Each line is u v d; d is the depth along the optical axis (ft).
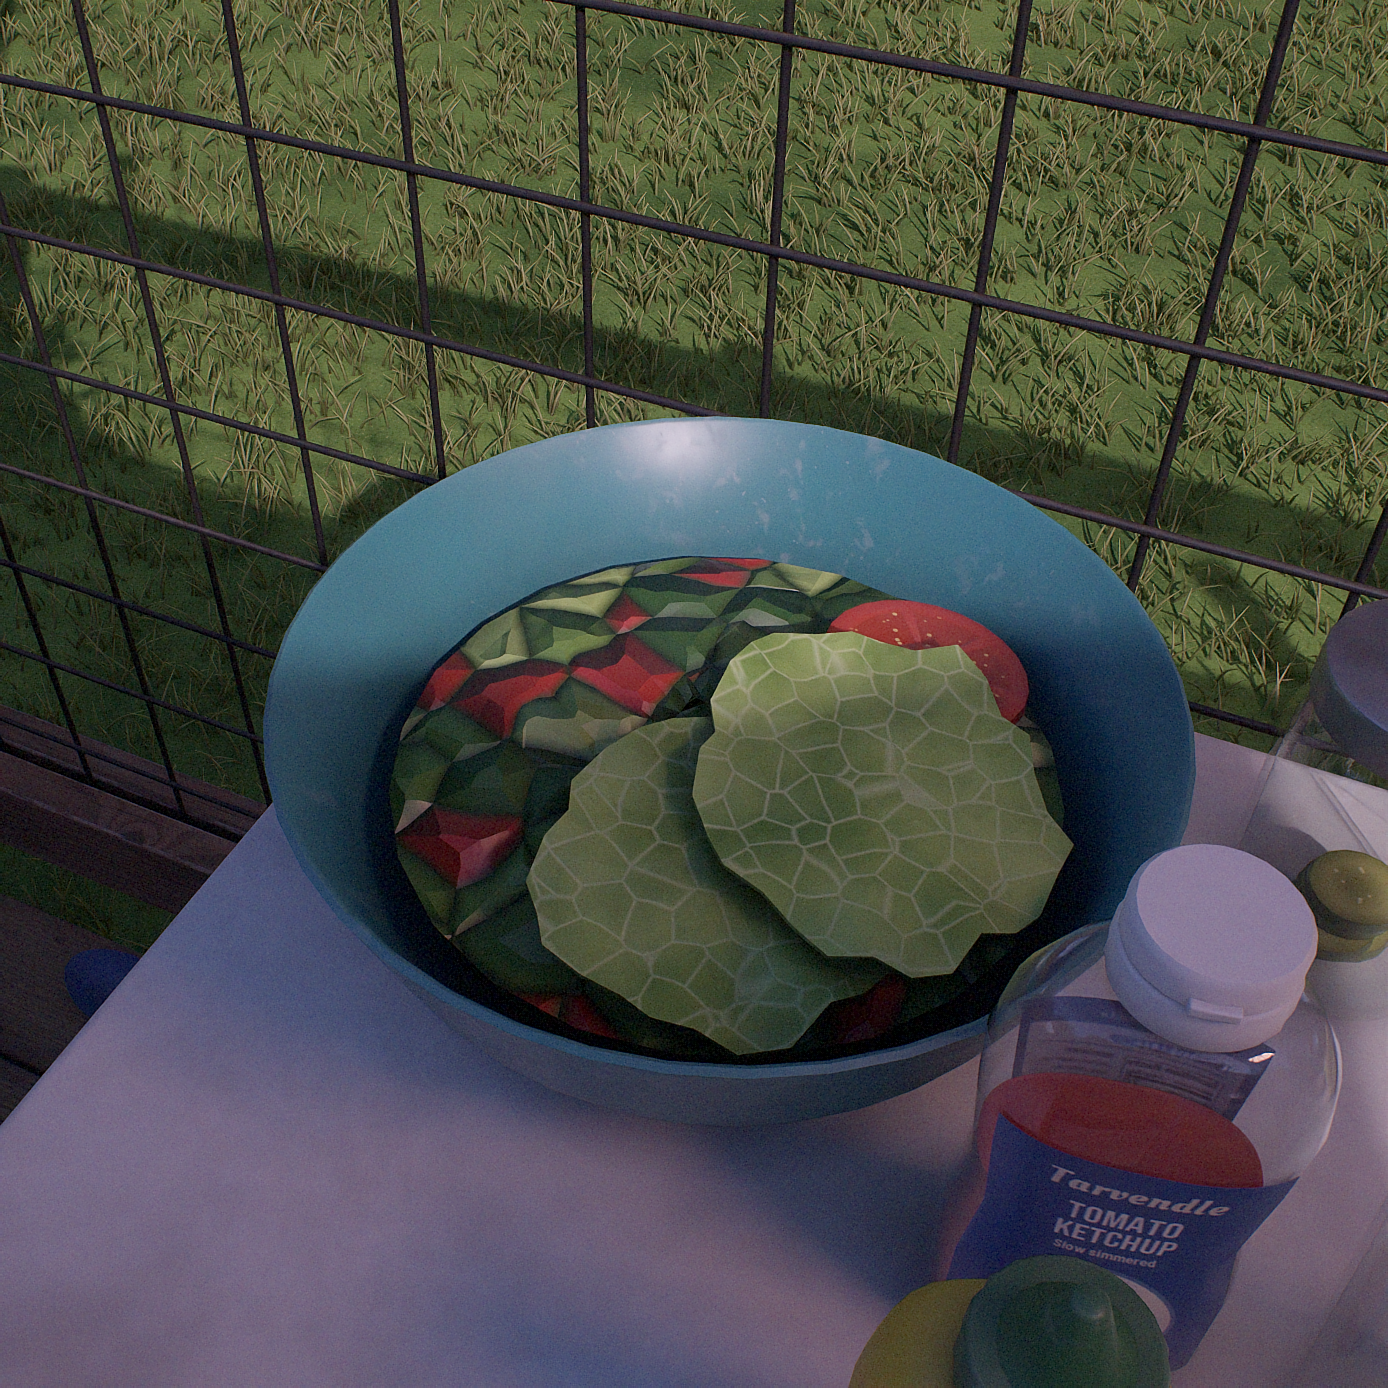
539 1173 1.591
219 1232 1.535
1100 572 1.718
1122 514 8.619
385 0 13.747
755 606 1.819
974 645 1.788
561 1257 1.526
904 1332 1.035
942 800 1.572
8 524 8.221
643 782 1.564
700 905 1.477
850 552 1.944
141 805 4.475
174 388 9.229
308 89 12.422
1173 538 2.459
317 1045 1.694
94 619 7.698
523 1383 1.436
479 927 1.512
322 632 1.659
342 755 1.660
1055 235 10.706
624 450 1.903
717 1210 1.566
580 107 2.414
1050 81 12.632
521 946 1.493
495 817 1.590
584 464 1.894
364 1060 1.682
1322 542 8.346
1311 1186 1.595
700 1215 1.561
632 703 1.712
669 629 1.806
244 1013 1.721
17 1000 4.580
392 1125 1.626
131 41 12.897
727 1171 1.597
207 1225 1.540
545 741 1.646
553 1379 1.439
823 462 1.911
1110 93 12.549
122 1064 1.670
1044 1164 1.199
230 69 12.711
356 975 1.762
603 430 1.887
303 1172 1.585
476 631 1.880
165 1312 1.475
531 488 1.874
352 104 12.210
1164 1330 1.330
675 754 1.599
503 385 9.238
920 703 1.658
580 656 1.748
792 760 1.581
